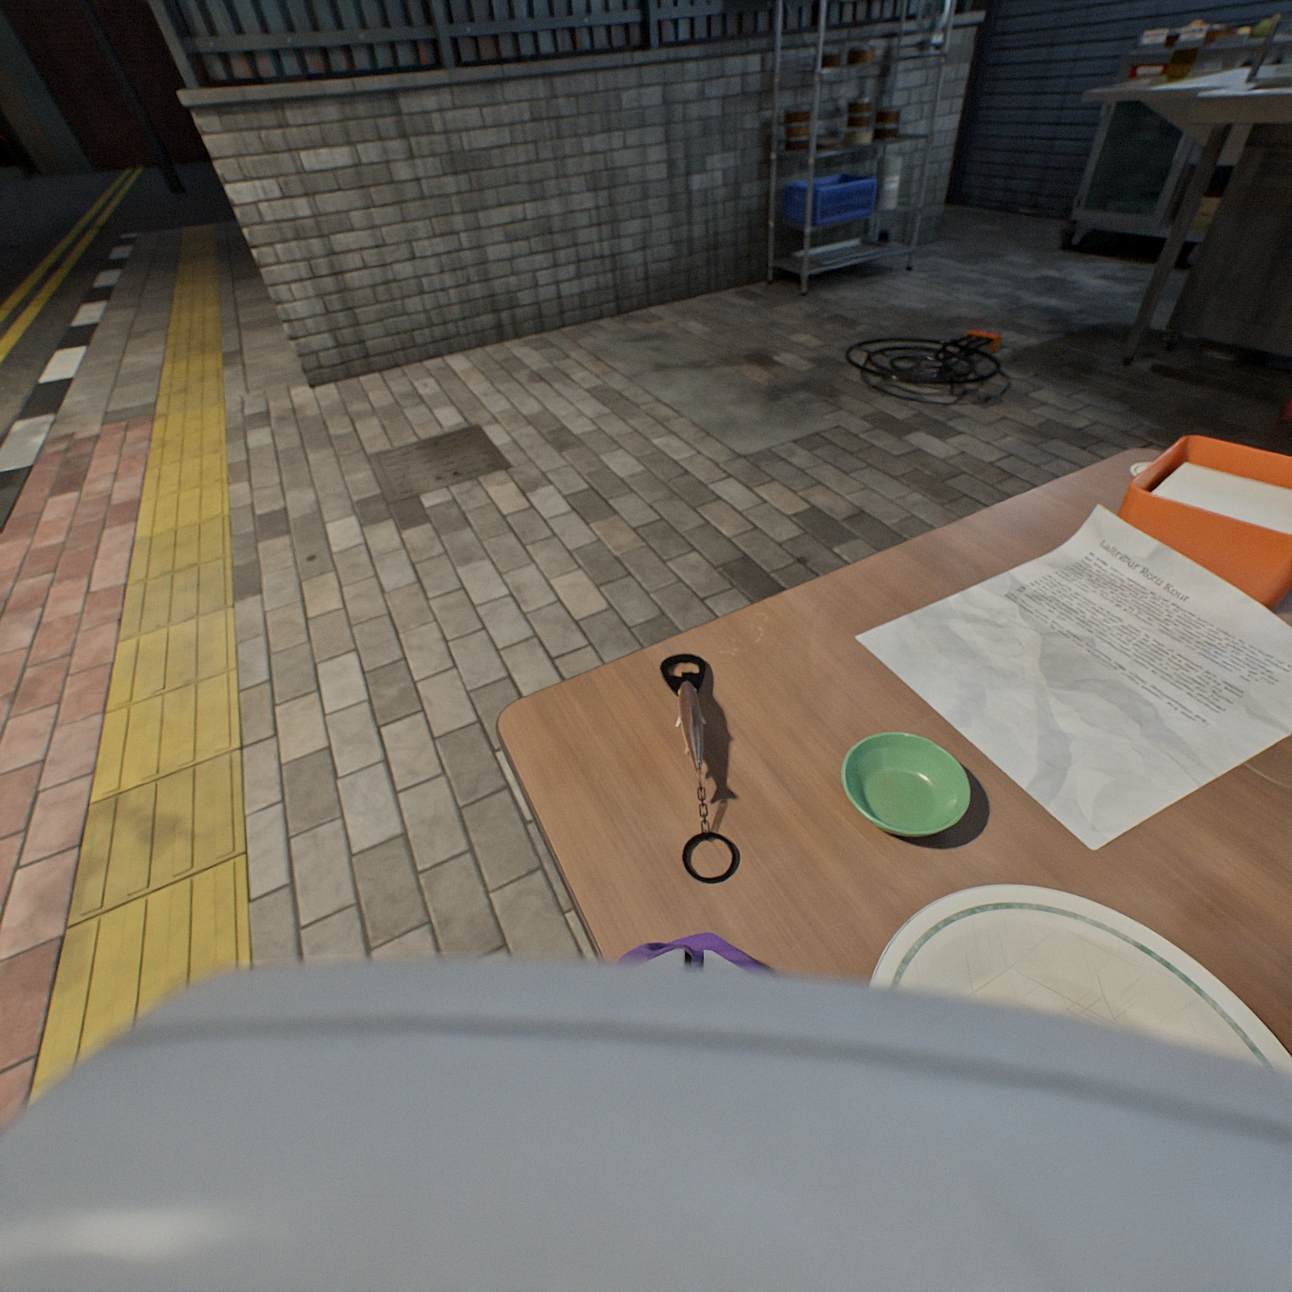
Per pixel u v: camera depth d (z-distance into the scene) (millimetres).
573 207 3313
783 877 389
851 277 3960
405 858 1264
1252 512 536
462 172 3027
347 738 1504
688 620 1724
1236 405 2376
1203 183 2300
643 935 370
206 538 2227
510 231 3245
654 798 437
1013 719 461
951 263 4036
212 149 2619
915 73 3744
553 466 2417
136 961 1152
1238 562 509
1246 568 507
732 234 3767
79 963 1158
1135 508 545
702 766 453
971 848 393
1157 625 519
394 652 1715
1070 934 338
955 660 508
